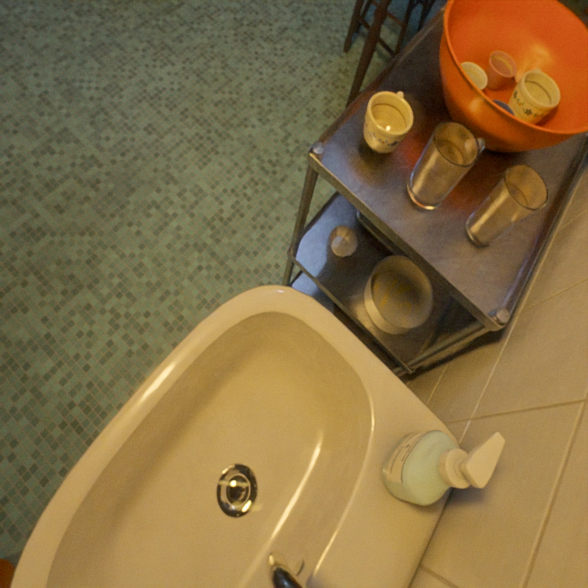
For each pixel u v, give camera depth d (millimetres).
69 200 1421
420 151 686
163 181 1514
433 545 438
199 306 1360
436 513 457
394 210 631
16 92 1547
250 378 608
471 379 632
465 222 646
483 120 625
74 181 1451
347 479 487
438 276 584
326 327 518
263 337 581
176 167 1547
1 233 1336
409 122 616
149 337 1294
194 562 515
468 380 641
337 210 1004
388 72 743
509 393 496
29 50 1631
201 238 1455
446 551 410
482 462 322
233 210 1520
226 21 1890
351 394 541
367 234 993
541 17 733
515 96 708
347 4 2091
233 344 551
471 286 603
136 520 516
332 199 1010
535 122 718
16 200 1387
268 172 1613
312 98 1803
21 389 1176
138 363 1259
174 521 527
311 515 525
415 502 392
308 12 2015
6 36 1637
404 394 503
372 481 458
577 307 478
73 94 1589
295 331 551
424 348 899
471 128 671
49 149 1481
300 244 950
